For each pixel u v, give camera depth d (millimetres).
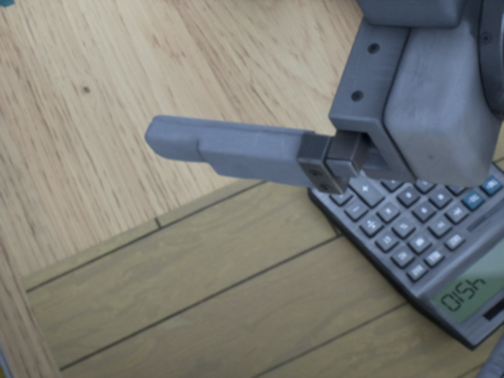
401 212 798
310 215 812
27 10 908
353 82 463
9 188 830
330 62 875
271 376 755
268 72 873
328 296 782
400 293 778
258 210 815
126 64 880
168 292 786
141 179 831
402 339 765
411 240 783
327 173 465
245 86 867
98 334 773
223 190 824
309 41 885
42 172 836
